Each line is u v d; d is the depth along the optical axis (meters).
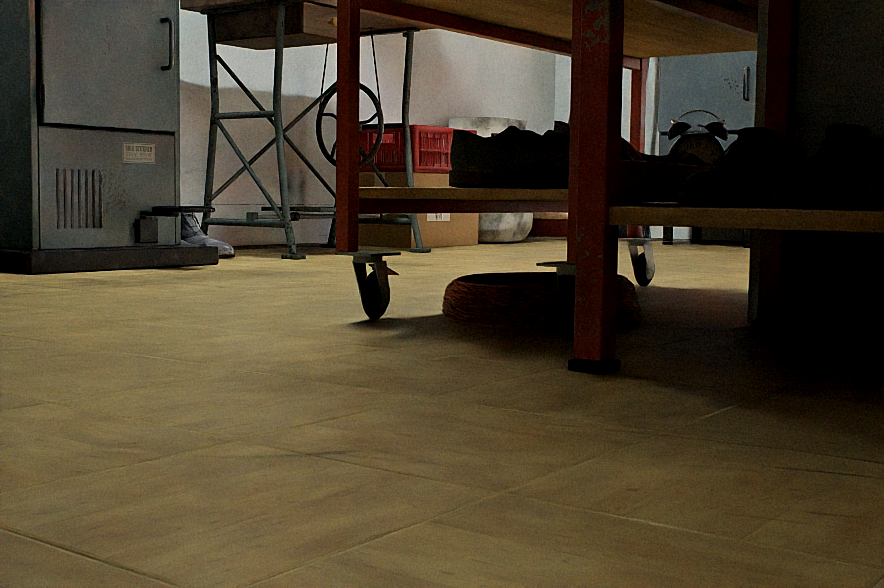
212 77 3.404
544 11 1.793
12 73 2.601
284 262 3.096
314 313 1.783
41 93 2.565
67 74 2.625
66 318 1.665
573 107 1.415
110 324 1.598
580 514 0.672
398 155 4.043
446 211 1.849
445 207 1.846
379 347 1.399
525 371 1.220
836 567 0.581
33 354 1.294
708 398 1.070
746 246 4.452
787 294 1.666
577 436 0.891
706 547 0.611
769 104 1.637
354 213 1.659
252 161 3.583
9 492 0.702
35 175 2.588
